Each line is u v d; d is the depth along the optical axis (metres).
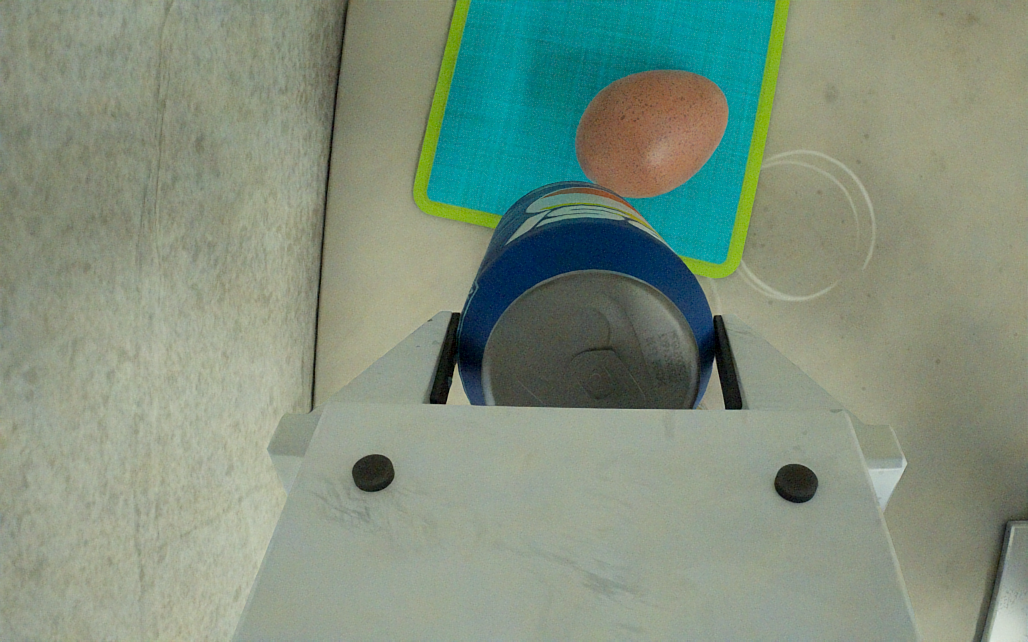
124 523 0.242
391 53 0.380
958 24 0.314
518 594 0.079
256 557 0.349
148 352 0.253
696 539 0.083
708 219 0.346
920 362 0.330
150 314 0.253
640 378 0.149
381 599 0.079
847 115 0.331
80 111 0.202
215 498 0.307
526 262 0.151
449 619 0.077
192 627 0.289
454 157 0.372
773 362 0.146
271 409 0.357
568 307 0.146
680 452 0.096
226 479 0.317
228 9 0.276
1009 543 0.314
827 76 0.332
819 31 0.331
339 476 0.096
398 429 0.103
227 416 0.315
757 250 0.345
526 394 0.152
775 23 0.333
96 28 0.202
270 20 0.311
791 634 0.071
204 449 0.297
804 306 0.342
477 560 0.084
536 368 0.150
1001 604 0.315
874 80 0.327
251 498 0.341
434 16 0.374
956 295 0.324
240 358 0.323
